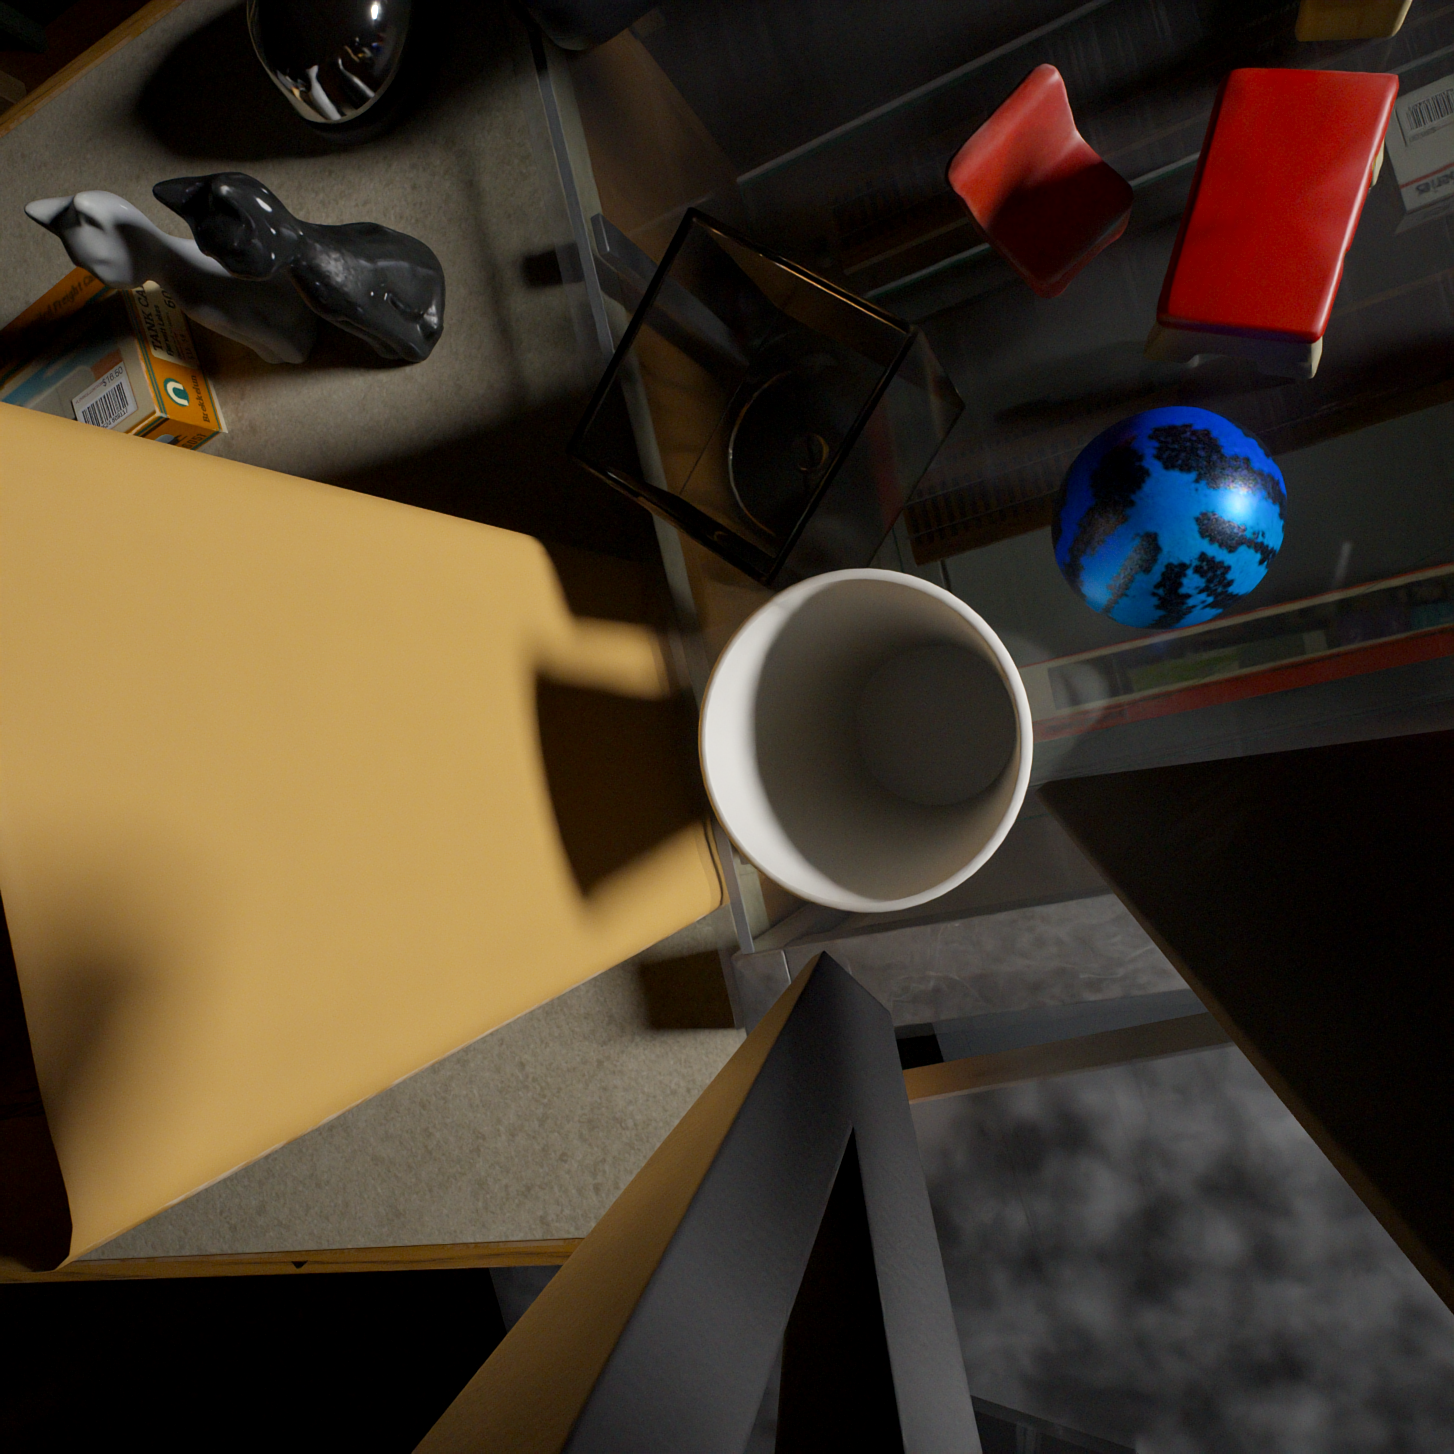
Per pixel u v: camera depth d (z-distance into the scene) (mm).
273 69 416
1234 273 253
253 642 201
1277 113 247
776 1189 67
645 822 336
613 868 310
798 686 287
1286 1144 401
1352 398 436
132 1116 156
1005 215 297
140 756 173
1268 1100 402
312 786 206
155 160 496
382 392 450
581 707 314
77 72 514
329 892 204
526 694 287
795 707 290
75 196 359
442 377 437
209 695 188
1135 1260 425
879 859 267
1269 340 254
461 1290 1612
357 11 399
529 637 296
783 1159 70
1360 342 414
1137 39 446
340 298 390
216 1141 168
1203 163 254
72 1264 563
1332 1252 396
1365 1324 393
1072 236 291
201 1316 1847
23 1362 2056
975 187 287
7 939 394
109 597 174
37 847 153
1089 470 265
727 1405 53
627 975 416
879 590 240
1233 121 251
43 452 168
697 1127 72
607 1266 60
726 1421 53
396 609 244
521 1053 439
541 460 420
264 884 190
